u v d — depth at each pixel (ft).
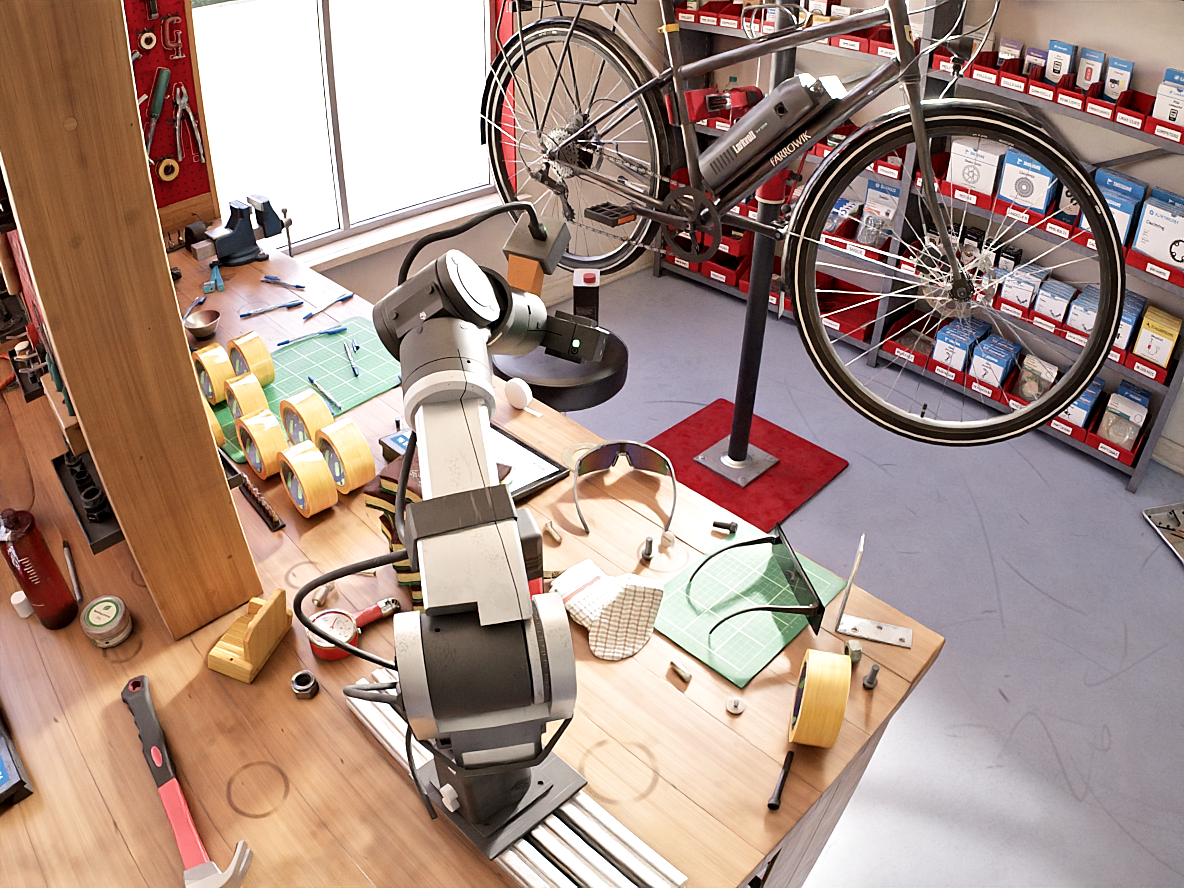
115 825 2.296
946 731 5.926
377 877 2.274
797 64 10.693
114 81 1.978
